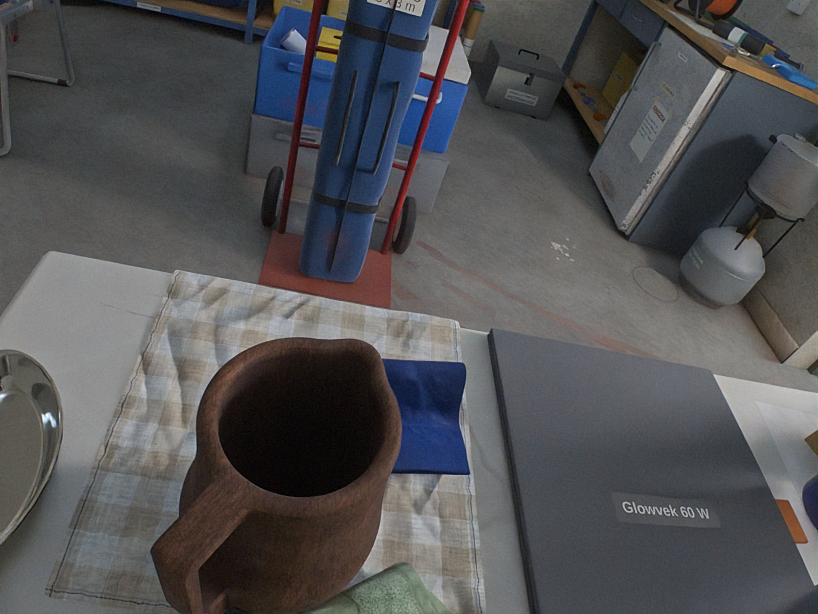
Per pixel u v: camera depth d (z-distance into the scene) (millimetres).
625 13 2687
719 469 554
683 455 554
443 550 429
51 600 325
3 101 1587
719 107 1988
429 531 438
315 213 1497
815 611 453
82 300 505
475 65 3434
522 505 460
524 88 3117
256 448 387
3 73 1544
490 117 3051
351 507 257
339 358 320
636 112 2424
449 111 1862
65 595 330
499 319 1794
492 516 465
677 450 557
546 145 2985
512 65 3015
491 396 565
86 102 2058
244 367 292
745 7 2608
